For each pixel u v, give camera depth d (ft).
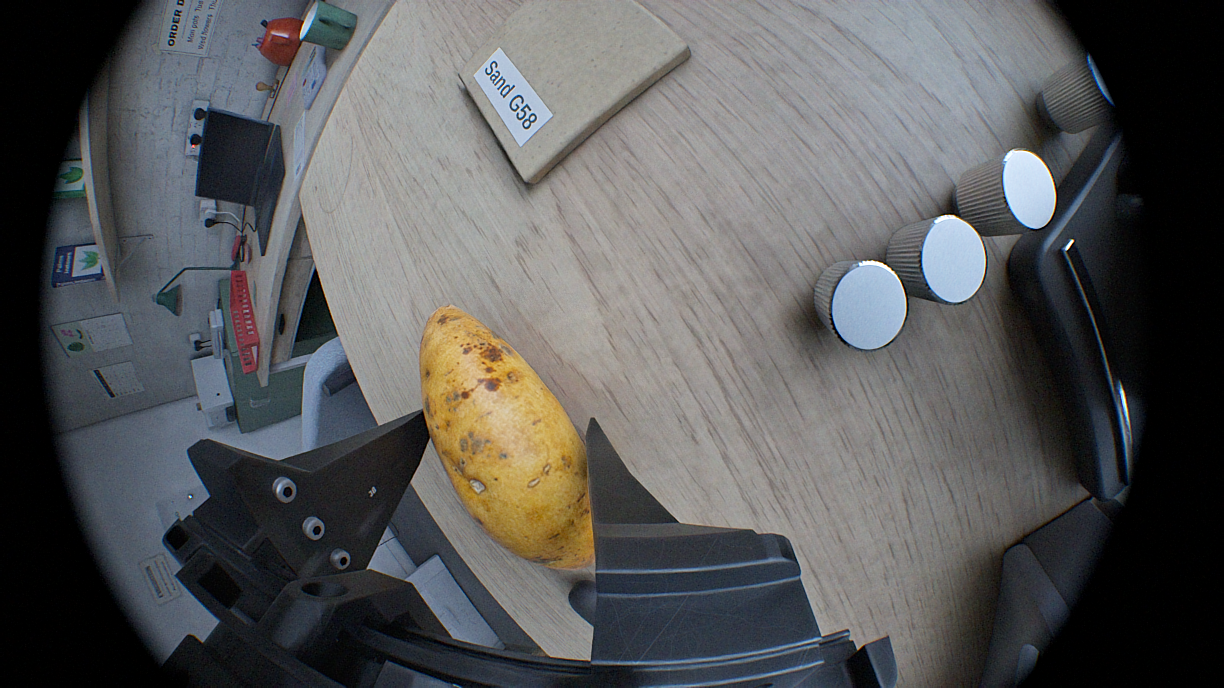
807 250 0.299
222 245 3.345
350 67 1.408
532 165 0.388
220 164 1.882
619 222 0.381
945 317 0.239
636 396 0.404
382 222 0.581
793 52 0.262
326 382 1.161
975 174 0.167
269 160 2.114
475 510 0.317
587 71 0.338
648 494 0.232
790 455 0.332
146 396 3.445
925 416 0.257
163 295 2.227
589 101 0.344
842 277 0.207
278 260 2.217
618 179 0.373
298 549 0.187
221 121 1.608
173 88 1.348
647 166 0.356
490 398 0.331
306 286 2.954
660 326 0.379
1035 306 0.165
